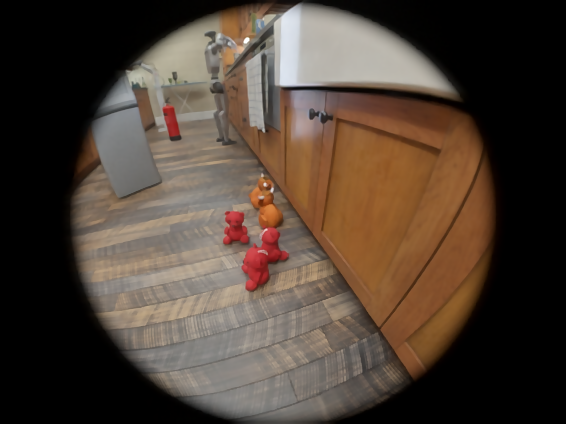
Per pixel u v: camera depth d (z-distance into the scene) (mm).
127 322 553
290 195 941
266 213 936
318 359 493
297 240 901
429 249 289
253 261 624
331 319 591
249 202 1195
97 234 929
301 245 873
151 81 3758
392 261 377
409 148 299
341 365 476
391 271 384
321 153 572
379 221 405
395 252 375
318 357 497
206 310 614
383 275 421
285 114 803
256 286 673
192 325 569
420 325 322
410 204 321
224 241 856
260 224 967
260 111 930
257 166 1720
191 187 1381
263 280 676
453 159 226
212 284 701
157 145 2536
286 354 506
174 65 3751
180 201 1214
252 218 1052
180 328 558
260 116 949
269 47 800
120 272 728
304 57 472
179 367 461
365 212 445
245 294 669
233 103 2606
